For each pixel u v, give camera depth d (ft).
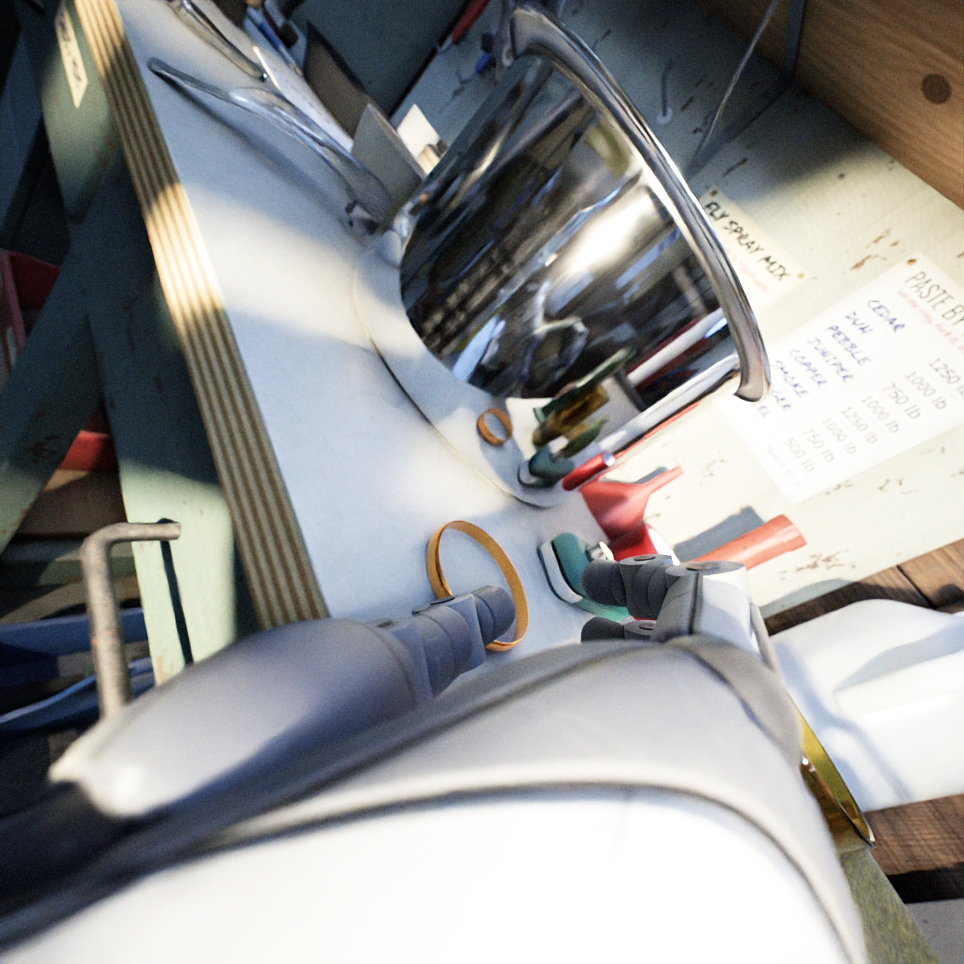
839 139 1.852
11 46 2.115
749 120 2.023
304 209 1.026
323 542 0.480
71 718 2.238
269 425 0.519
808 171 1.898
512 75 0.767
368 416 0.712
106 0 0.891
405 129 2.426
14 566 2.082
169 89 0.830
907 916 0.867
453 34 2.855
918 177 1.715
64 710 2.093
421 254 0.807
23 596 2.459
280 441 0.518
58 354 1.212
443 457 0.847
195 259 0.641
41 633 2.185
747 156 2.025
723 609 0.243
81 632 2.343
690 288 0.694
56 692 2.301
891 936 0.844
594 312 0.722
